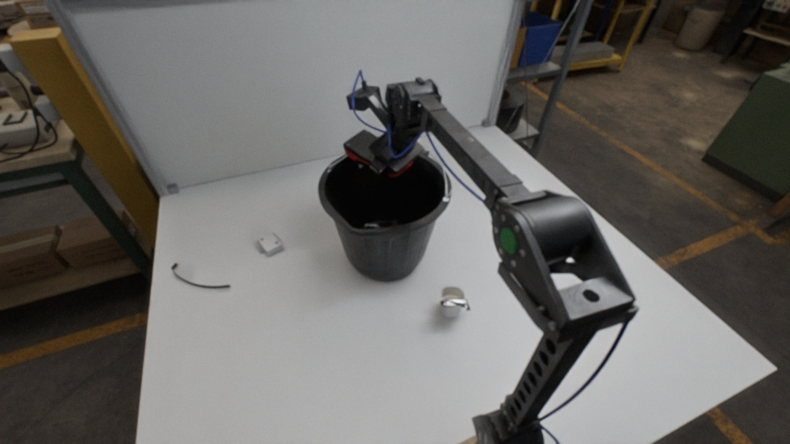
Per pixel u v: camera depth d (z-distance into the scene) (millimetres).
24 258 1612
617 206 2413
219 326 889
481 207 1216
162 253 1054
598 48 3875
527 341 872
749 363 840
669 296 970
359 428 731
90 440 1394
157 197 1571
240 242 1089
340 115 1316
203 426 730
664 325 907
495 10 1273
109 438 1400
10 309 1797
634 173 2681
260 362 826
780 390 1564
